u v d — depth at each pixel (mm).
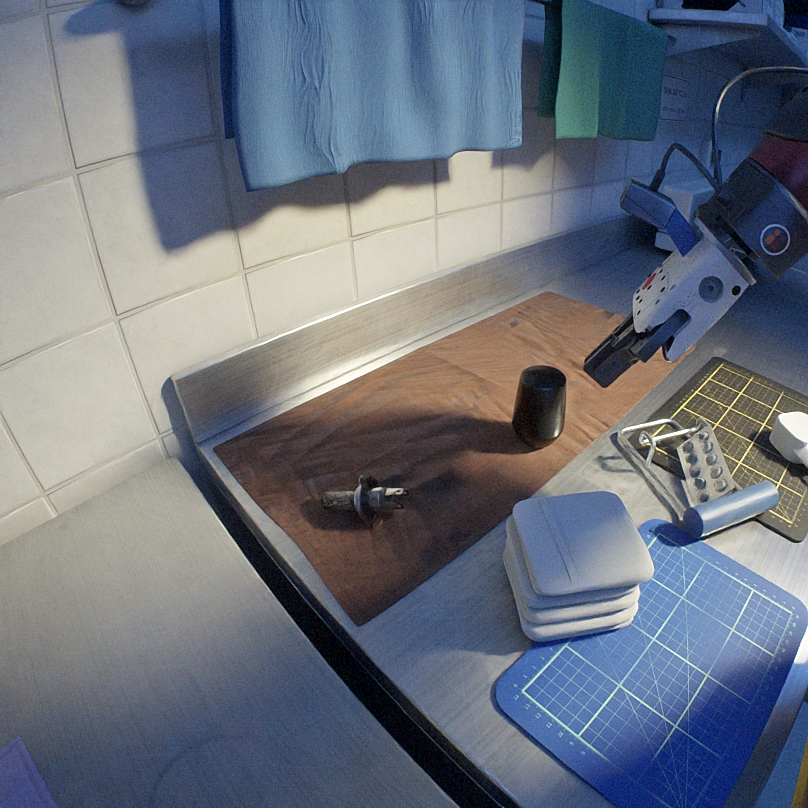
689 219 1000
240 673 328
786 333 741
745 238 299
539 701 301
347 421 582
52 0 280
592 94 655
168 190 438
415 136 501
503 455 519
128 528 448
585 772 256
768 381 610
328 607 377
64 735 271
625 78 706
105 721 285
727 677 293
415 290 699
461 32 474
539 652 332
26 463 437
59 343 423
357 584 394
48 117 329
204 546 430
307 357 620
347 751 281
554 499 375
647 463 478
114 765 259
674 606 351
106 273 430
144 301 469
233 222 503
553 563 324
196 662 333
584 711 291
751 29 725
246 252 527
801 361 660
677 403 577
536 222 860
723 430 527
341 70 408
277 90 378
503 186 764
